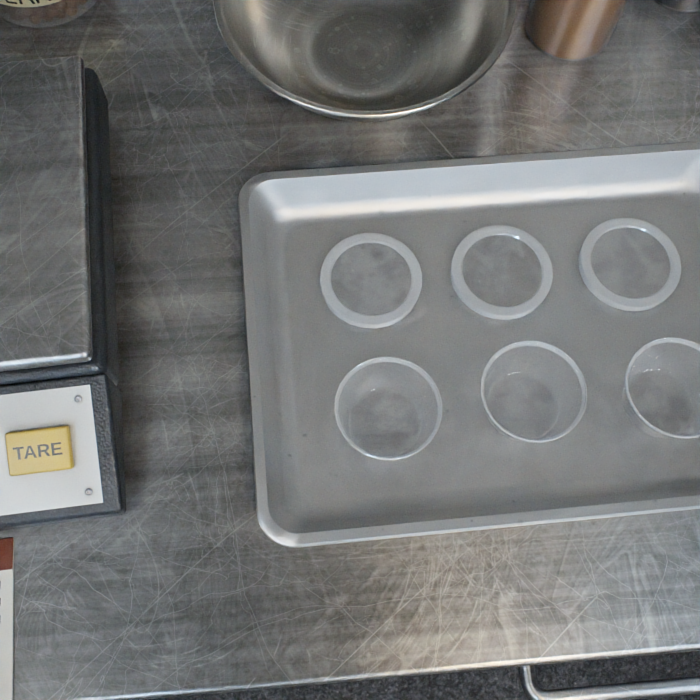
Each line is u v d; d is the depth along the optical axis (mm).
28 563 476
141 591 472
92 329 472
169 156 573
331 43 609
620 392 520
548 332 533
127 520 486
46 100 508
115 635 463
